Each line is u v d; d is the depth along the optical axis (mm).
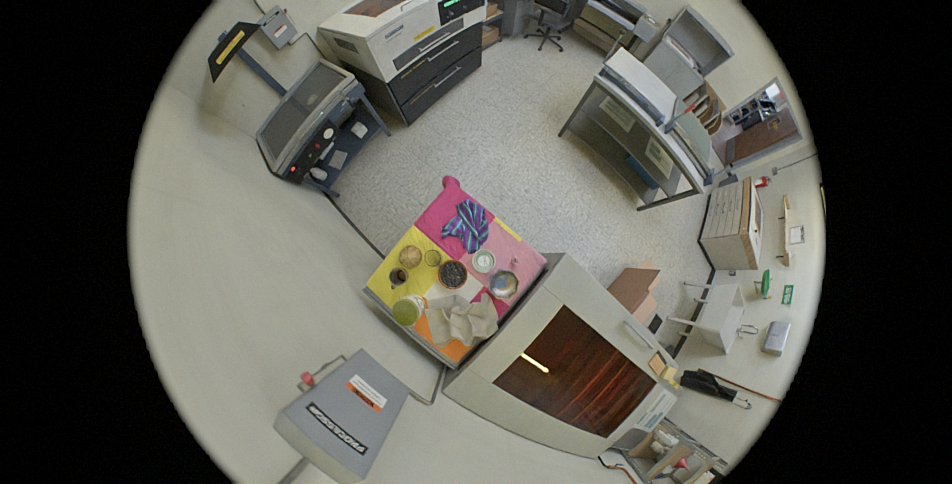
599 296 782
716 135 2051
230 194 528
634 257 1837
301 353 419
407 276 842
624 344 756
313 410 225
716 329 970
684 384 1165
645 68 1101
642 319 1562
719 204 1584
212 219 361
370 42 843
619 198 1898
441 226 912
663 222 1874
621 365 888
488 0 1584
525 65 2065
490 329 823
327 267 935
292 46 811
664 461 414
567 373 794
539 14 1660
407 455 352
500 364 756
